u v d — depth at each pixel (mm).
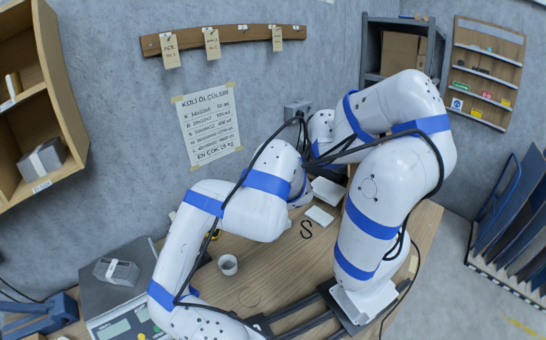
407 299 1072
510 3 521
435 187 197
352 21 961
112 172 521
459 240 1347
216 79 635
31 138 319
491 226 1063
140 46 443
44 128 340
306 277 569
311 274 576
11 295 295
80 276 440
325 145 396
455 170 1514
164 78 526
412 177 173
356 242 232
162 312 234
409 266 535
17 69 234
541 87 586
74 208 462
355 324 402
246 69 691
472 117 1201
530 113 746
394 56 1047
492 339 538
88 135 438
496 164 1140
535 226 644
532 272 597
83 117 413
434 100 199
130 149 538
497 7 638
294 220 771
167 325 224
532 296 536
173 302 236
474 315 766
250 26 610
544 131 660
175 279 276
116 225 579
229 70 651
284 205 297
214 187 315
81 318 397
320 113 419
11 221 308
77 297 457
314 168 965
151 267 502
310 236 694
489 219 1162
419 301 1031
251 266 616
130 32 408
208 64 595
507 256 860
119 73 437
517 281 726
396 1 1237
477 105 1145
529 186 680
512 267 815
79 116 391
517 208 757
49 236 414
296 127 993
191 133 655
